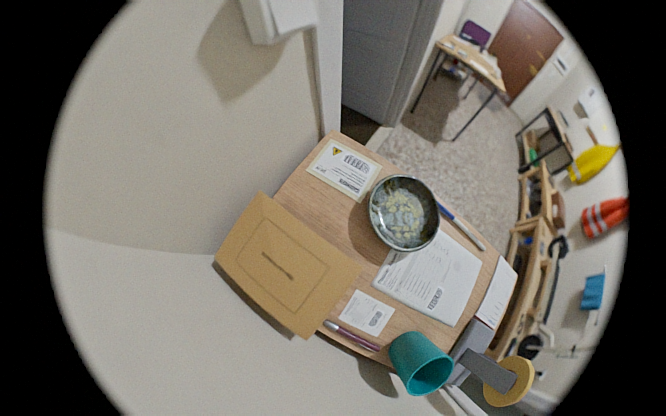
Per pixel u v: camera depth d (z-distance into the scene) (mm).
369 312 234
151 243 110
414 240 245
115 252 55
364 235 265
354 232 267
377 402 119
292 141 275
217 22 50
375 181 288
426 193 259
